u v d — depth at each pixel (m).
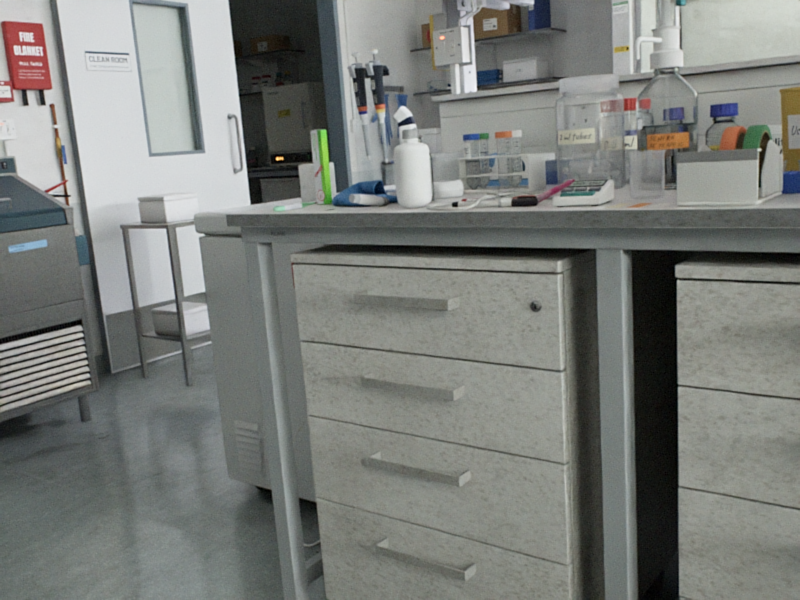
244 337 2.260
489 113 2.034
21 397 2.982
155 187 4.069
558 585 1.316
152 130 4.111
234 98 4.454
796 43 4.361
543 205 1.243
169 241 3.514
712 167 1.039
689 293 1.093
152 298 4.092
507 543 1.361
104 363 3.959
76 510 2.405
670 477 1.693
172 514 2.330
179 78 4.227
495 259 1.265
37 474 2.714
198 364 4.011
